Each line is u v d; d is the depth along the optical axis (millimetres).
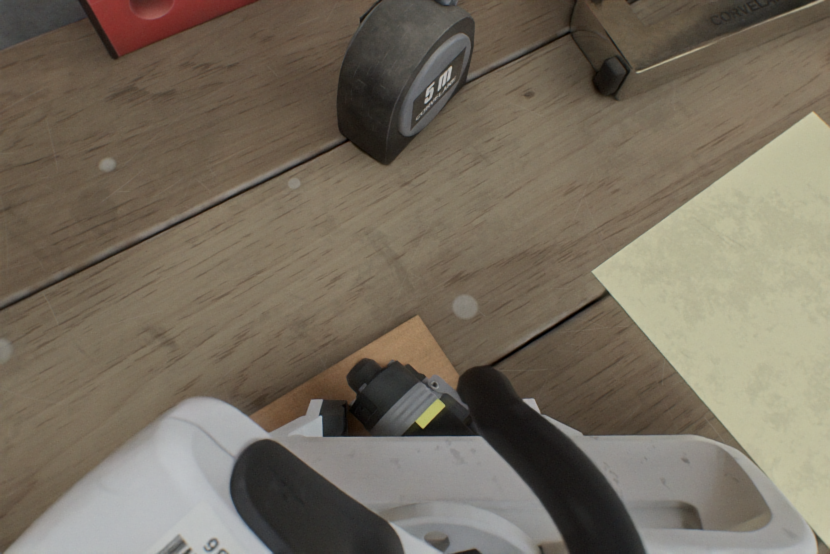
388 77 263
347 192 306
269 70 327
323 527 89
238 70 326
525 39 346
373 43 262
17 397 261
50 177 297
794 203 320
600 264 301
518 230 305
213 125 313
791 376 288
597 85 331
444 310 288
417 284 291
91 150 304
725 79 346
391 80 263
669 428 276
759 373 287
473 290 292
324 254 293
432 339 279
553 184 315
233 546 75
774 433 278
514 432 73
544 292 294
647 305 295
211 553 75
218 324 278
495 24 349
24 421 258
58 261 283
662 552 138
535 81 337
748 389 284
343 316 283
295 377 272
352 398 267
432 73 270
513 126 326
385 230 300
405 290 290
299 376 273
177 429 82
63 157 301
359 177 309
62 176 298
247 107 318
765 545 142
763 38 347
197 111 316
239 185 303
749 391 284
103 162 302
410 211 304
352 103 281
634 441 203
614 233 308
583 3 327
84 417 260
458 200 308
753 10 331
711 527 161
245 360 273
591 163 321
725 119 337
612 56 322
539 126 327
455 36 270
